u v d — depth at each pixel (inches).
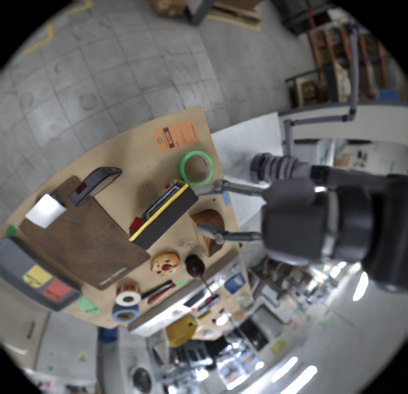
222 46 33.88
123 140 9.02
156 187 11.90
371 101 9.70
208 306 27.42
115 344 44.15
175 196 9.01
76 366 18.09
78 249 9.51
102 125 29.05
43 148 21.61
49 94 16.71
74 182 7.93
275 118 24.28
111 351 40.53
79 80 19.94
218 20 26.87
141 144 9.87
